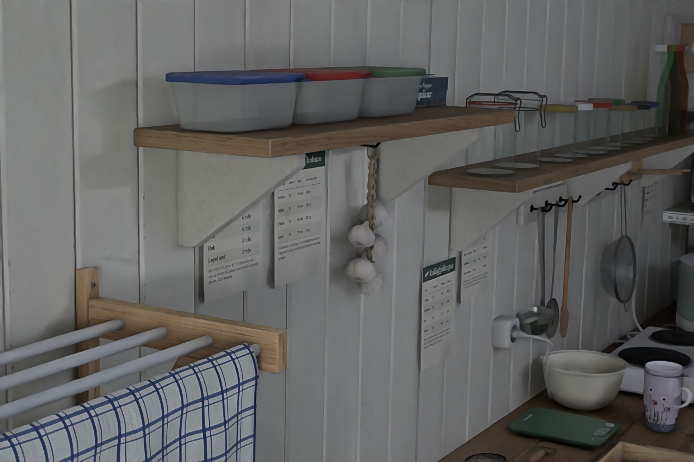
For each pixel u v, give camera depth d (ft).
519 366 9.256
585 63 9.819
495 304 8.699
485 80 8.117
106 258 4.979
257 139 4.701
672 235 12.771
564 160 8.402
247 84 4.801
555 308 9.419
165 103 5.202
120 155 4.985
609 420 9.013
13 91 4.432
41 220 4.629
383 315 7.191
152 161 5.168
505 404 9.085
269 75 4.935
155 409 3.815
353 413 6.996
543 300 9.108
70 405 4.885
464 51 7.779
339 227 6.623
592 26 9.868
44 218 4.642
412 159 6.759
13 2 4.385
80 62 4.721
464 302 8.212
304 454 6.558
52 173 4.654
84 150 4.794
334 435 6.828
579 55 9.671
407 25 7.062
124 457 3.703
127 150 5.020
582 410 9.217
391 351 7.356
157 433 3.829
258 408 6.110
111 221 4.981
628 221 11.329
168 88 5.209
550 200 9.285
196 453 4.028
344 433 6.928
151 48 5.082
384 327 7.219
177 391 3.921
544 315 9.128
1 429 4.566
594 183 9.494
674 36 12.022
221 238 5.623
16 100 4.450
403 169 6.798
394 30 6.927
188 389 3.969
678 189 12.781
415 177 6.765
